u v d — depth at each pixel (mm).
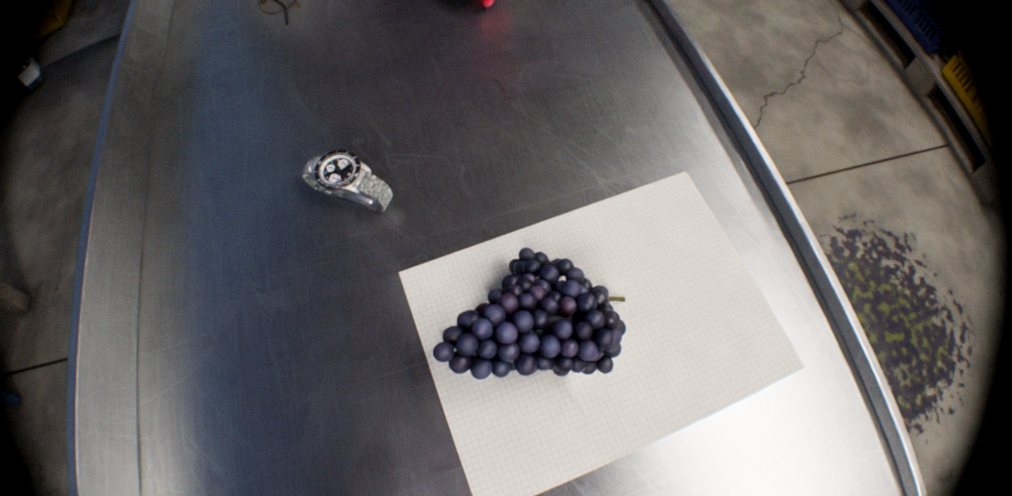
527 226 418
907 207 1423
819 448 336
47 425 1163
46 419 1170
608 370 313
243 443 345
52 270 1367
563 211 423
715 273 396
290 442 345
